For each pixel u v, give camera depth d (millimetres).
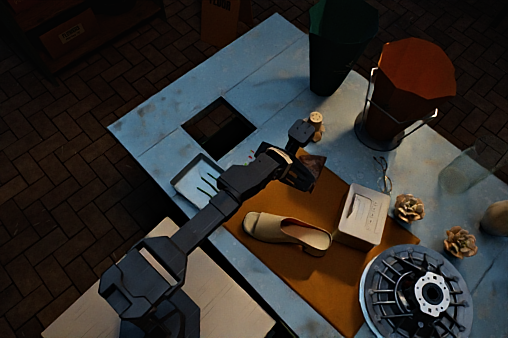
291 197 1098
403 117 1014
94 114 2267
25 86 2342
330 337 930
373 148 1178
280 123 1215
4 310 1750
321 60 1093
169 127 1192
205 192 1084
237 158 1151
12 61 2430
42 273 1833
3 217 1952
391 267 958
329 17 1130
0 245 1886
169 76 2424
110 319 943
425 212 1093
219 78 1290
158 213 1998
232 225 1052
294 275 996
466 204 1110
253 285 980
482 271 1020
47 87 2346
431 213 1092
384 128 1110
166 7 2713
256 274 993
